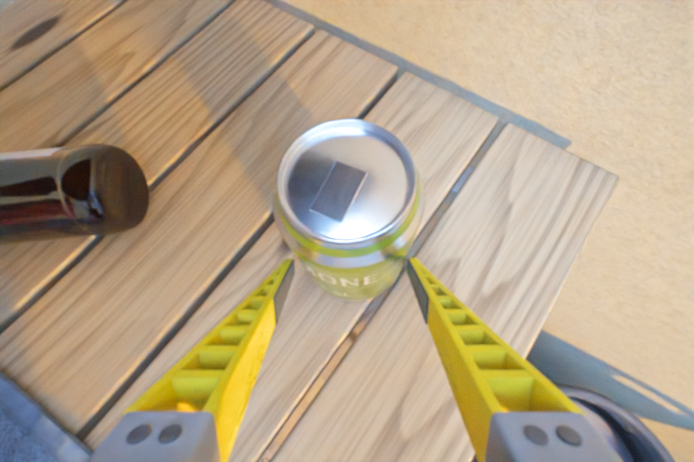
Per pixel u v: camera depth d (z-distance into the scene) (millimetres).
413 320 217
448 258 230
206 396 88
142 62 317
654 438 426
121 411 206
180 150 277
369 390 203
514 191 246
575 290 446
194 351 97
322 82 295
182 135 282
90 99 303
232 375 88
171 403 87
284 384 207
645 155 245
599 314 456
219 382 84
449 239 235
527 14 220
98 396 210
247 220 249
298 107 286
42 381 215
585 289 429
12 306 235
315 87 293
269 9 335
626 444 496
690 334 374
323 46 311
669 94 207
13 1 383
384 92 301
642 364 494
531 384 86
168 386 85
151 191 273
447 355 108
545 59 235
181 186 264
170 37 327
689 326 365
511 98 276
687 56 189
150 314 227
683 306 346
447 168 256
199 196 259
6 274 244
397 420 196
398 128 272
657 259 316
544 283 220
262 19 330
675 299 344
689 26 179
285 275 158
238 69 307
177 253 243
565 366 703
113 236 251
